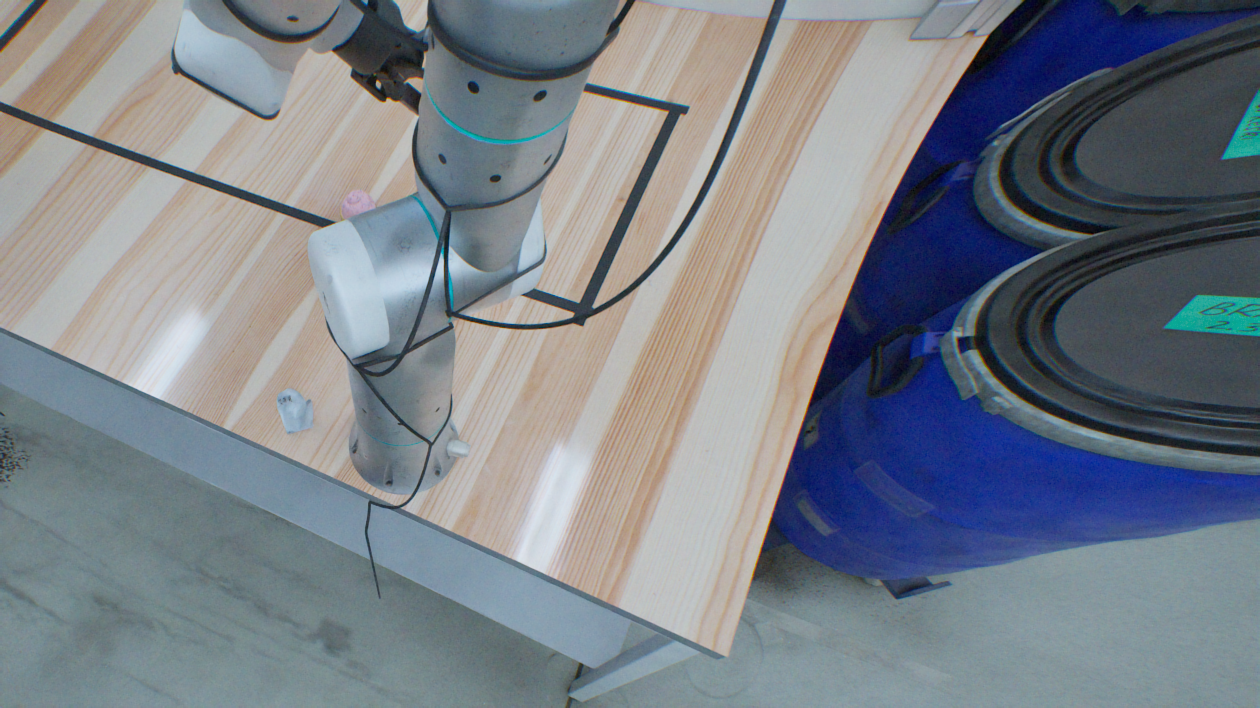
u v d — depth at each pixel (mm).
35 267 1154
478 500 934
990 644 1558
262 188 1192
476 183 476
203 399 1029
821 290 1029
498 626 1629
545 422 974
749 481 919
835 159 1121
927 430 1116
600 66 1249
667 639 940
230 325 1081
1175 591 1597
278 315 1082
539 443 962
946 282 1352
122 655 1664
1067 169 1275
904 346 1182
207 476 1586
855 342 1540
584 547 897
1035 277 1070
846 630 1578
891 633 1571
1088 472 1032
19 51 1366
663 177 1138
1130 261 1083
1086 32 1451
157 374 1053
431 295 599
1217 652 1556
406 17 1340
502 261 591
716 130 1168
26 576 1763
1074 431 995
